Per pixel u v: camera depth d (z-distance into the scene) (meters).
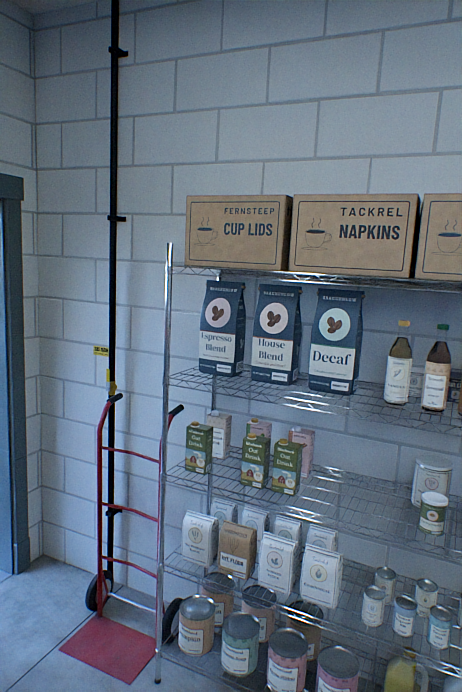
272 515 2.329
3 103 2.422
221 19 2.109
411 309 1.943
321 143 2.001
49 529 2.988
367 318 2.019
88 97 2.447
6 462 2.724
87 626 2.465
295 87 2.015
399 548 2.094
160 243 2.385
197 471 2.015
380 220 1.581
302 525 2.127
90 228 2.551
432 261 1.533
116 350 2.587
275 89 2.050
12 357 2.624
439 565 2.032
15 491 2.752
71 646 2.336
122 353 2.573
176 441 2.504
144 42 2.277
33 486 2.902
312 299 2.106
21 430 2.738
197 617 2.106
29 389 2.788
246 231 1.783
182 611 2.137
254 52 2.068
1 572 2.845
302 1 1.959
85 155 2.501
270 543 1.927
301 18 1.969
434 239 1.522
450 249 1.507
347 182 1.980
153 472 2.593
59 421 2.830
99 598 2.503
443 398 1.592
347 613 2.234
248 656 2.020
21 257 2.599
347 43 1.909
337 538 2.058
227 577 2.381
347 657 1.932
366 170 1.943
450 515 1.987
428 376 1.598
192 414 2.441
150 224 2.395
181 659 2.101
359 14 1.877
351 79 1.920
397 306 1.963
